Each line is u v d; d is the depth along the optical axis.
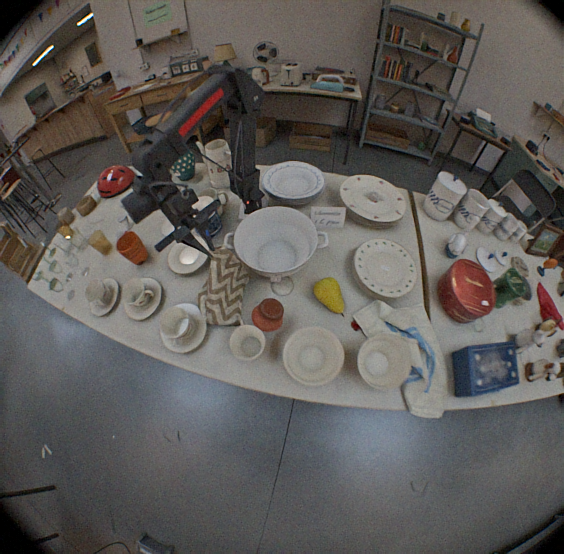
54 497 0.484
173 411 1.026
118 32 1.153
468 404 0.420
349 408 1.059
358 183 0.739
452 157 2.236
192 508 0.734
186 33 1.395
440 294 0.561
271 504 0.786
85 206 0.730
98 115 2.412
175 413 1.021
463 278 0.516
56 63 2.184
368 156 2.162
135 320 0.539
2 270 1.481
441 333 0.523
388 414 1.029
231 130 0.455
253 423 1.022
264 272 0.507
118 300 0.566
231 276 0.522
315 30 1.365
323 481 0.857
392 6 0.808
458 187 0.592
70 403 0.941
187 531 0.639
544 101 0.940
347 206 0.667
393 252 0.609
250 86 0.349
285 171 0.766
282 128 2.459
